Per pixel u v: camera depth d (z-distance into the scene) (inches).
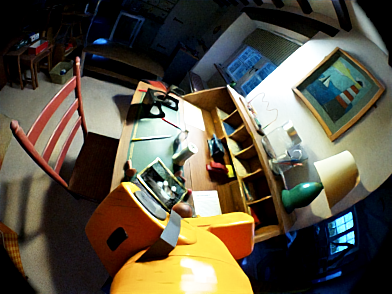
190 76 77.66
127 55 52.08
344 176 8.56
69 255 15.19
